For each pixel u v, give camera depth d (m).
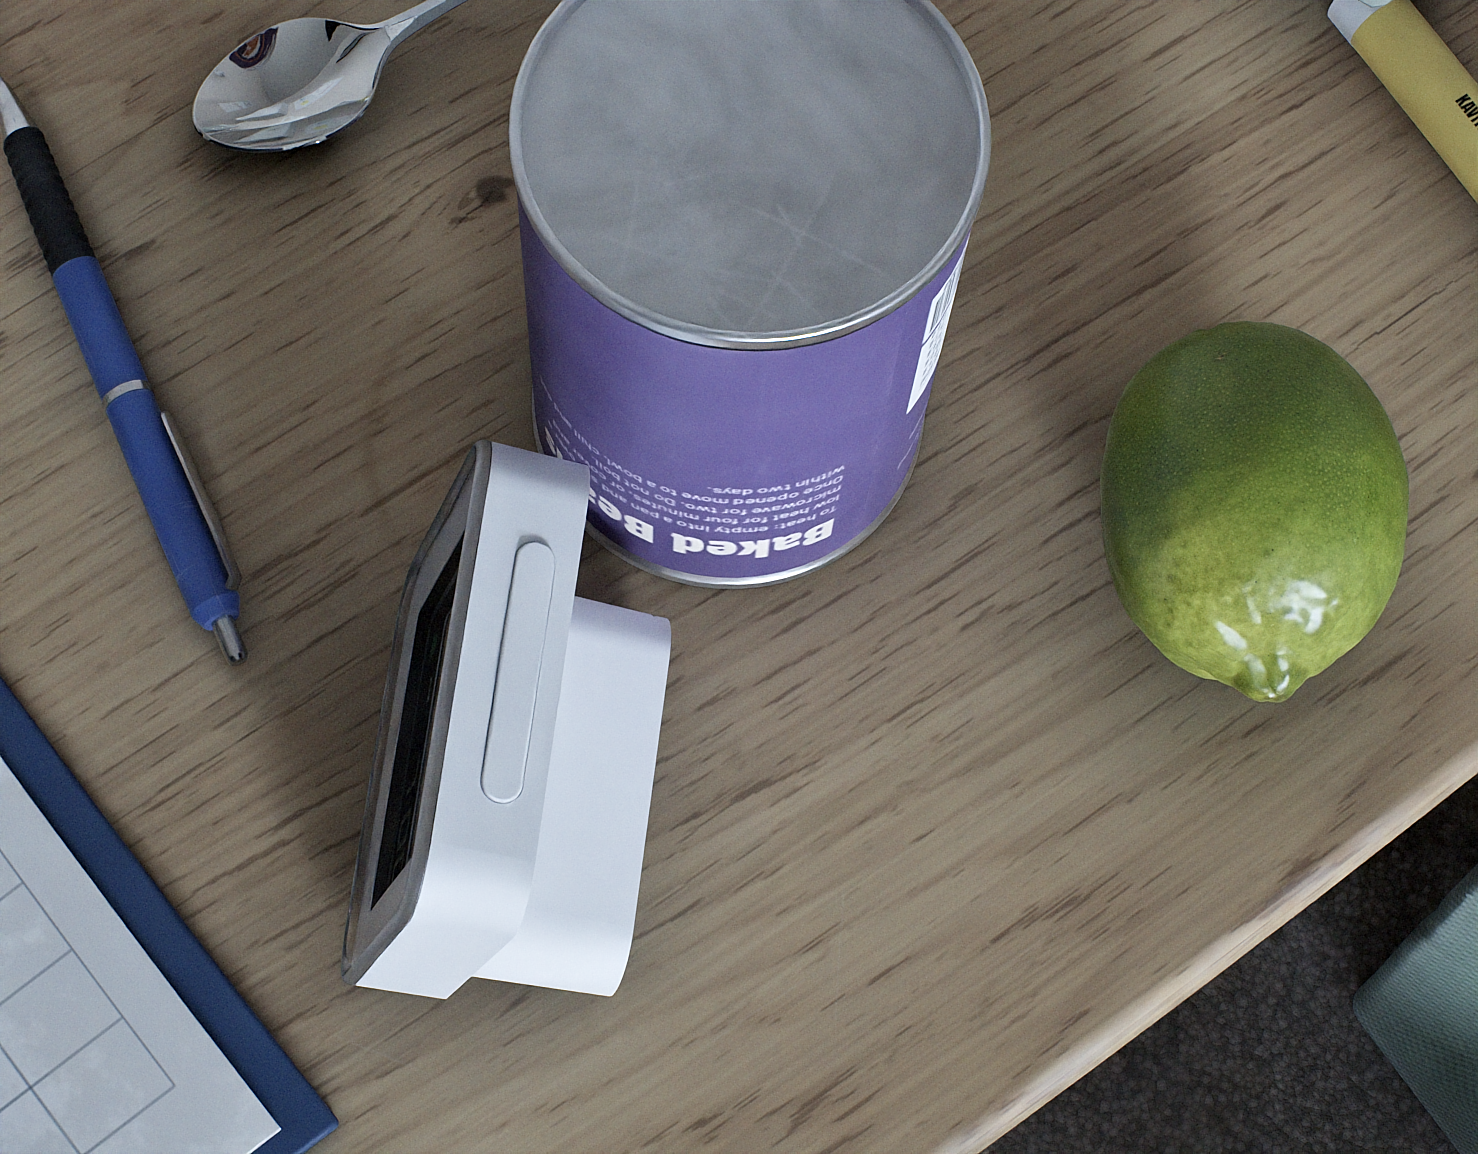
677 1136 0.457
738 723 0.484
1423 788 0.484
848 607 0.493
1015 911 0.473
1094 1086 1.200
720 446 0.432
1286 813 0.481
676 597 0.493
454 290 0.514
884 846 0.477
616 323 0.402
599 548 0.496
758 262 0.400
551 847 0.450
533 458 0.419
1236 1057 1.206
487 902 0.394
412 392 0.506
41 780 0.474
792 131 0.409
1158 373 0.465
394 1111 0.457
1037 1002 0.467
